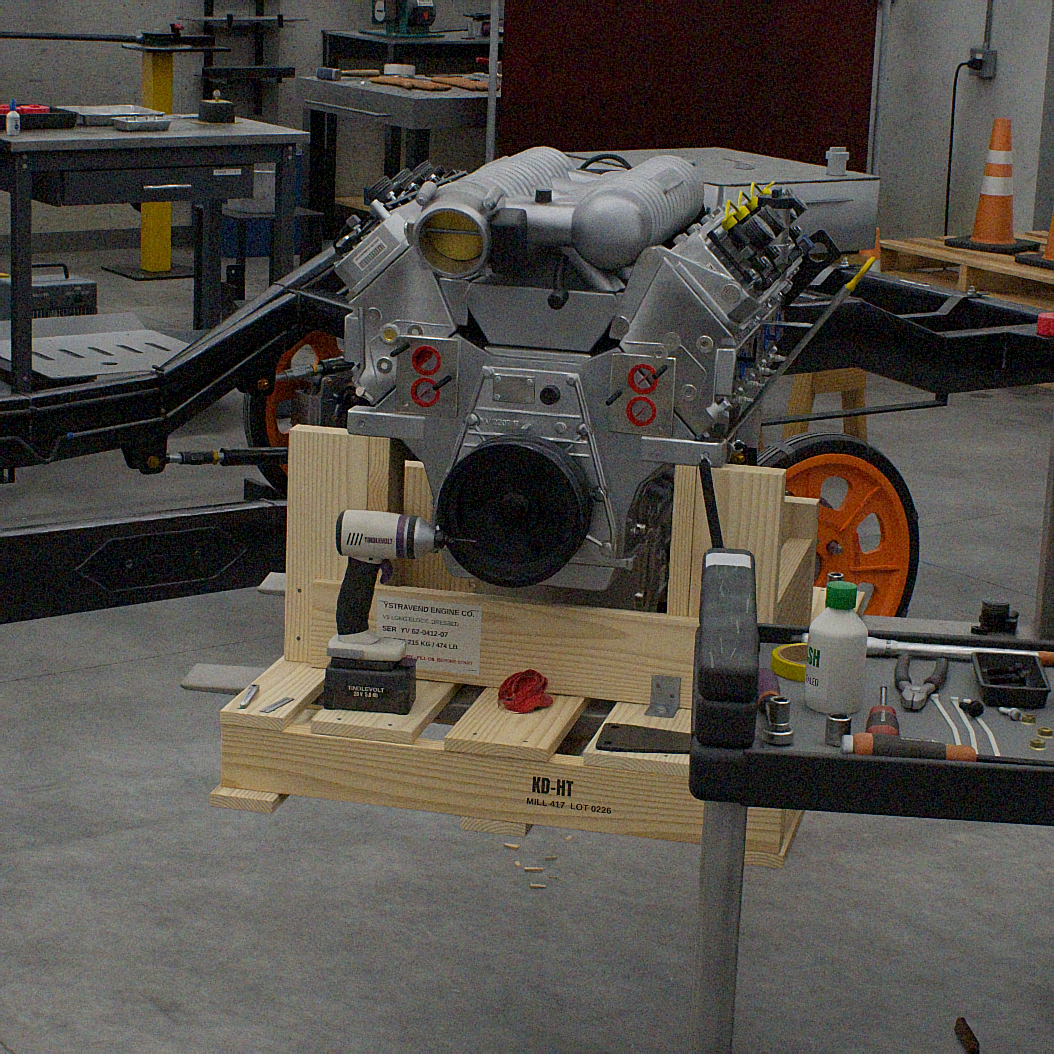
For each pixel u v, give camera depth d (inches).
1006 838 191.98
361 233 145.28
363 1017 158.31
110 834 185.38
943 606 251.25
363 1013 158.85
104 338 321.27
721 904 103.69
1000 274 371.34
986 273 369.80
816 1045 157.19
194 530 199.01
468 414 143.44
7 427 236.29
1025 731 107.74
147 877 178.05
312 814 190.82
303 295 252.33
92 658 224.44
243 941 168.43
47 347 314.22
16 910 171.72
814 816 194.73
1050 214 410.25
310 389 268.48
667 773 136.66
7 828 185.66
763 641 118.38
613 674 145.32
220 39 445.29
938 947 172.16
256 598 244.14
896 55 434.65
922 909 178.30
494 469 141.98
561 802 138.24
